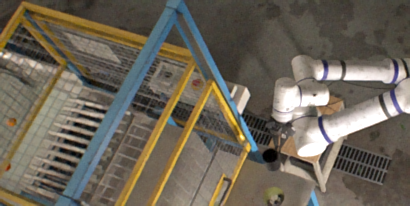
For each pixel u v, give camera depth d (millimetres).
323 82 4335
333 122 3196
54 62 4565
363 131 4158
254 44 4505
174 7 2172
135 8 4719
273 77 4379
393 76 3089
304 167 3889
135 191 3312
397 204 3932
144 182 3330
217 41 4538
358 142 4128
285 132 2918
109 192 3180
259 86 4356
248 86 4363
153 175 3343
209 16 4637
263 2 4655
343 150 4111
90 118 3635
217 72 2674
